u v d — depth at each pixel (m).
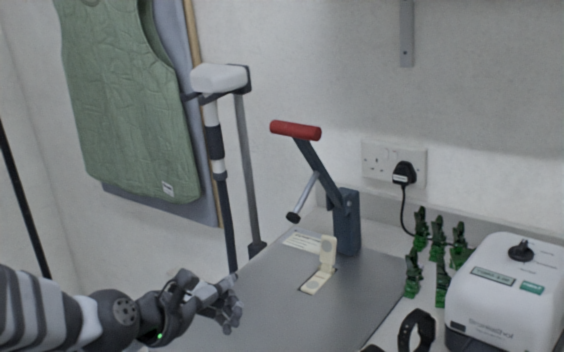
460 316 0.833
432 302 0.996
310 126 0.887
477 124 1.050
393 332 0.938
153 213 1.849
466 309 0.822
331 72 1.203
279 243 1.192
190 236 1.771
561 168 0.988
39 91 1.987
